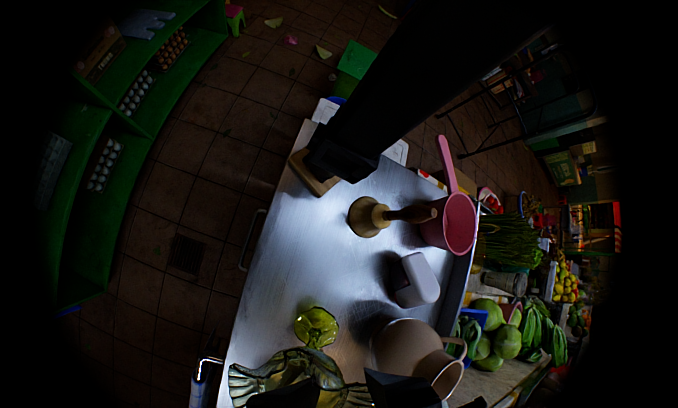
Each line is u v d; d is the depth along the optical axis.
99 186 0.607
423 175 0.856
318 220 0.320
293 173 0.313
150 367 0.693
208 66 0.963
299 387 0.100
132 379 0.626
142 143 0.740
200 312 0.860
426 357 0.219
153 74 0.757
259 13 1.100
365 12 1.479
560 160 2.378
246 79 1.044
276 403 0.078
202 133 0.942
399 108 0.110
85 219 0.595
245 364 0.255
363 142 0.153
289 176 0.310
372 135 0.142
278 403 0.078
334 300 0.317
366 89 0.107
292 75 1.148
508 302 0.846
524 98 1.838
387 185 0.371
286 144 1.100
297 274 0.301
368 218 0.302
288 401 0.082
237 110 1.016
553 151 2.369
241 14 0.920
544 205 2.836
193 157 0.919
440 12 0.051
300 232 0.308
